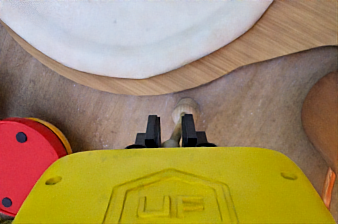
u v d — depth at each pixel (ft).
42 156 0.839
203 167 0.384
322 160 0.930
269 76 0.892
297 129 0.918
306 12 0.803
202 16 0.821
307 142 0.923
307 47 0.820
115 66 0.851
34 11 0.879
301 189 0.347
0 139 0.844
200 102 0.938
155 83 0.913
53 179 0.384
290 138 0.927
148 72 0.852
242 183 0.352
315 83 0.871
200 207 0.313
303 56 0.866
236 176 0.366
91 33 0.879
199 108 0.943
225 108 0.932
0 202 0.896
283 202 0.323
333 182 0.865
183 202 0.326
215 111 0.939
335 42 0.805
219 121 0.944
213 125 0.950
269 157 0.409
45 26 0.876
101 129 1.004
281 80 0.890
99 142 1.017
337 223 0.973
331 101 0.717
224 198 0.326
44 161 0.842
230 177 0.364
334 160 0.641
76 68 0.883
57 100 1.001
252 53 0.851
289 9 0.810
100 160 0.410
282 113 0.913
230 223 0.290
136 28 0.861
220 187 0.344
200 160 0.401
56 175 0.385
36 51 0.944
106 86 0.938
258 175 0.369
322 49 0.855
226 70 0.873
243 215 0.301
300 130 0.917
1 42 0.978
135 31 0.862
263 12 0.784
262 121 0.926
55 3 0.880
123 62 0.843
